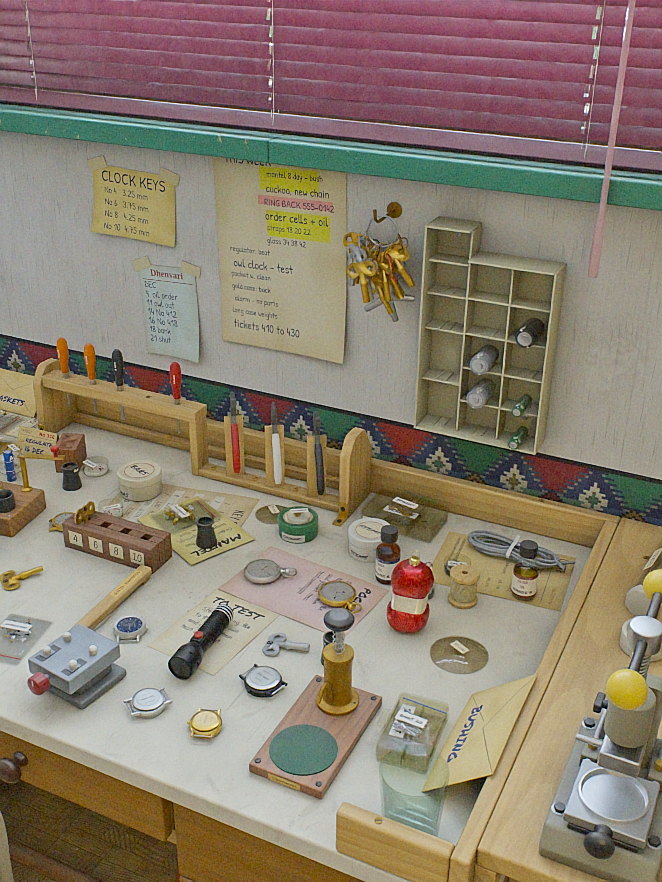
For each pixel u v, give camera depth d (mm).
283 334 1526
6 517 1414
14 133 1598
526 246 1308
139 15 1361
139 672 1178
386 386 1490
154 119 1414
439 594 1319
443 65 1211
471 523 1472
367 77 1259
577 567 1376
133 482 1498
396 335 1447
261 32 1296
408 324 1431
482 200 1308
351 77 1267
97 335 1699
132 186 1539
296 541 1418
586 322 1315
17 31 1460
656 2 1083
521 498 1436
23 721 1105
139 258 1592
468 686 1163
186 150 1385
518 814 933
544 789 960
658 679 886
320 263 1451
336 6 1238
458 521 1477
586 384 1350
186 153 1474
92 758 1069
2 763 1119
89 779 1102
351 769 1049
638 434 1348
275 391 1584
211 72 1354
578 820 873
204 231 1517
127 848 2070
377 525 1401
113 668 1166
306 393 1559
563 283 1300
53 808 2160
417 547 1415
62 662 1117
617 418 1351
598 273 1281
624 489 1390
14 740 1136
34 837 2092
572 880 870
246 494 1539
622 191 1153
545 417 1380
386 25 1221
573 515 1408
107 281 1641
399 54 1232
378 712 1123
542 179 1187
